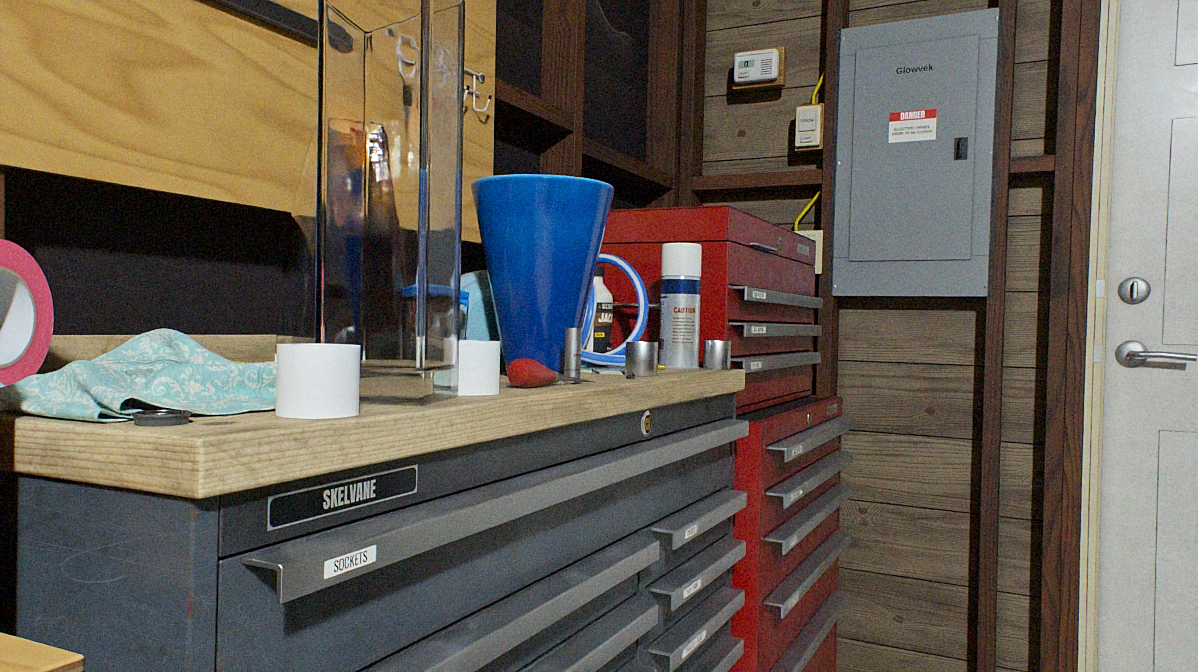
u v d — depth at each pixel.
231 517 0.535
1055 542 2.079
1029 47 2.176
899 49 2.221
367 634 0.651
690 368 1.391
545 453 0.876
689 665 1.282
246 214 1.249
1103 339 2.112
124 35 0.972
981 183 2.143
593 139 2.205
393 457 0.649
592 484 0.900
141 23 0.990
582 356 1.316
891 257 2.232
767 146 2.468
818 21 2.403
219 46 1.081
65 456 0.551
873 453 2.346
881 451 2.337
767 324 1.636
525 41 1.903
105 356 0.704
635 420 1.073
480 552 0.781
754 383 1.661
